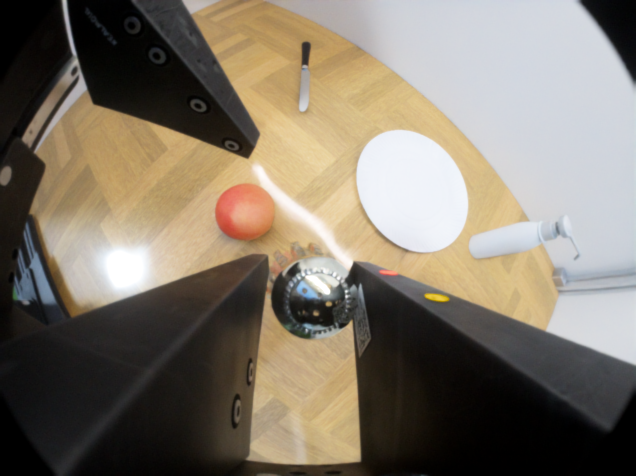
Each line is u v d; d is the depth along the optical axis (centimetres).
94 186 31.9
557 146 26.3
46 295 23.5
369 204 37.4
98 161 32.7
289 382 31.7
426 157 41.1
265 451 28.7
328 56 43.0
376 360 5.6
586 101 15.2
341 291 7.4
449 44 29.7
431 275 37.3
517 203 43.6
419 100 43.9
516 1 12.9
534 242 25.0
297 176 37.1
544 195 35.7
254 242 34.6
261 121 38.0
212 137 7.4
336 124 39.7
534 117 27.1
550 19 10.6
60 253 28.6
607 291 24.8
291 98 39.6
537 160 32.4
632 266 17.3
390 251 37.0
